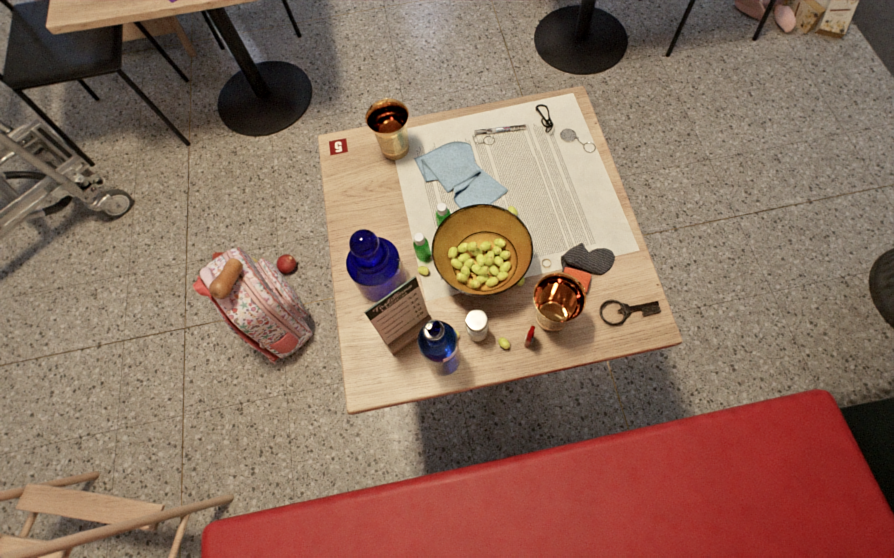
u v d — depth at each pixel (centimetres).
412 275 109.2
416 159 120.8
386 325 92.6
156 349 182.4
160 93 230.8
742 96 217.0
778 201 196.2
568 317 103.1
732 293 182.2
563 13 238.3
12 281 195.6
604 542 112.4
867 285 181.4
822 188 197.7
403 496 117.7
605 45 228.6
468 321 95.8
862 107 212.2
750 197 197.4
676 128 211.7
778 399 124.0
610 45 228.8
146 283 193.0
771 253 187.8
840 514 112.8
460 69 229.1
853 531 111.5
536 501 116.2
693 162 204.8
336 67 232.7
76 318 188.4
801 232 190.7
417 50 234.8
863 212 192.9
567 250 110.1
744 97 216.8
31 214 182.3
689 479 116.7
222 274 139.0
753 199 197.0
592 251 108.5
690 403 167.7
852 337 174.3
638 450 119.7
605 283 106.7
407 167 120.2
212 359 180.1
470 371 100.5
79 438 171.0
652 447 119.8
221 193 207.8
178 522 159.5
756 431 120.3
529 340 96.9
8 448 170.8
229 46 196.5
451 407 170.3
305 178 209.1
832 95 215.3
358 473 163.2
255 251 196.6
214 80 232.6
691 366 172.5
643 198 199.1
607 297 105.5
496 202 115.5
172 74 235.1
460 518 115.4
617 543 112.2
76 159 183.6
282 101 222.8
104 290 192.5
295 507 118.3
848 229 190.4
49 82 176.9
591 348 101.4
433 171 119.0
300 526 116.0
